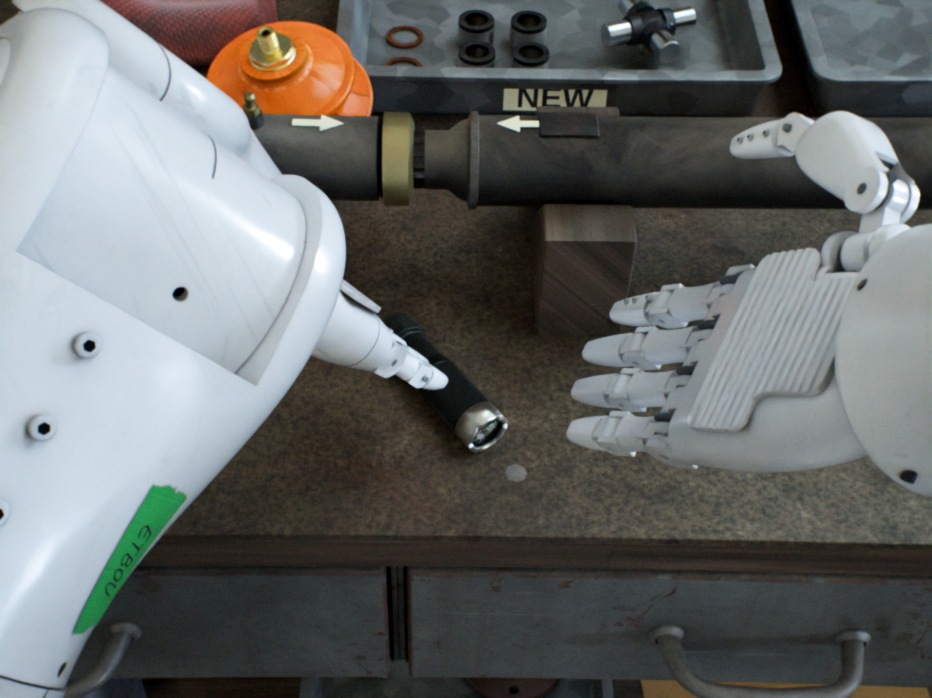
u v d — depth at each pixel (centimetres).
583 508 62.0
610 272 66.4
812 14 93.1
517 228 76.5
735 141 46.7
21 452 27.6
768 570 64.0
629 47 89.8
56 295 27.6
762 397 38.9
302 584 69.2
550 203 67.6
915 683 77.7
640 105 83.6
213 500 61.9
